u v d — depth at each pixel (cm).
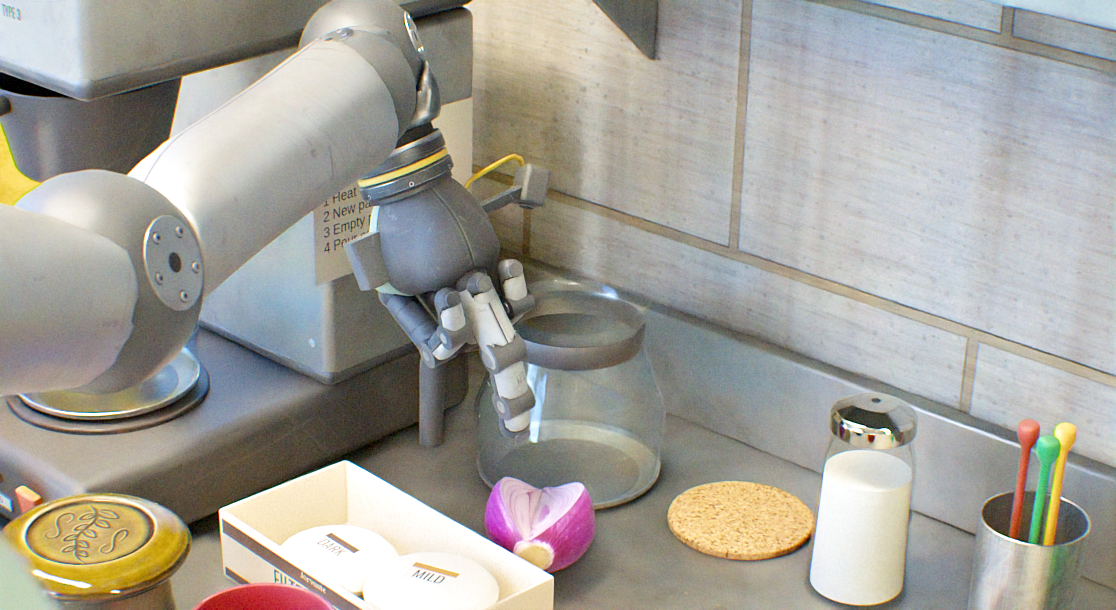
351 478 124.1
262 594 101.0
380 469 133.7
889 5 121.6
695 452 137.3
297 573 112.5
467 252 112.5
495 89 148.3
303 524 123.0
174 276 80.3
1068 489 120.2
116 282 76.8
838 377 131.0
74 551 105.5
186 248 81.5
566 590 119.4
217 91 128.8
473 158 152.2
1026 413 123.3
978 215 121.6
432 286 113.0
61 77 108.0
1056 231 117.9
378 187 113.1
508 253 150.8
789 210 132.1
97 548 105.9
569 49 141.8
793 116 129.5
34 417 123.2
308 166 94.3
